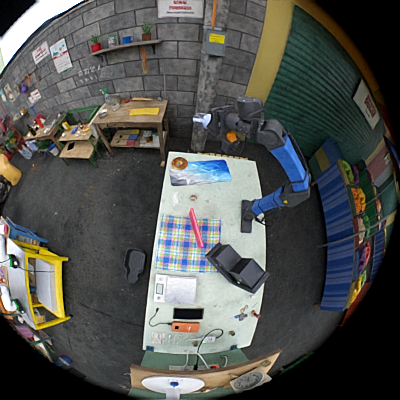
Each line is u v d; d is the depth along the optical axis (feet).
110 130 6.743
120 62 3.573
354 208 2.093
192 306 1.609
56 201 5.090
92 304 3.047
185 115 5.638
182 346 1.121
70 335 1.685
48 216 4.673
